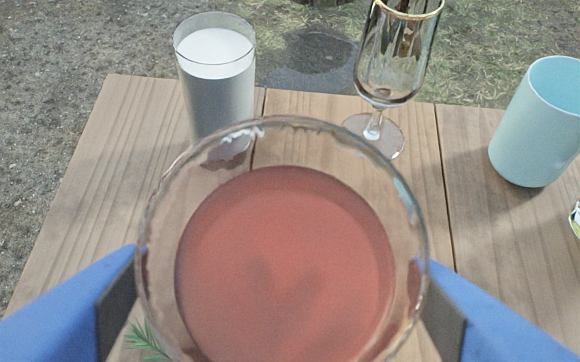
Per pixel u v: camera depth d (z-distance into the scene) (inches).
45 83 63.55
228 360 6.41
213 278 6.78
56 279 15.77
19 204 52.83
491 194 18.29
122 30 70.22
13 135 58.34
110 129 19.51
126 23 71.16
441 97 64.47
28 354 3.54
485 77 67.00
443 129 20.10
